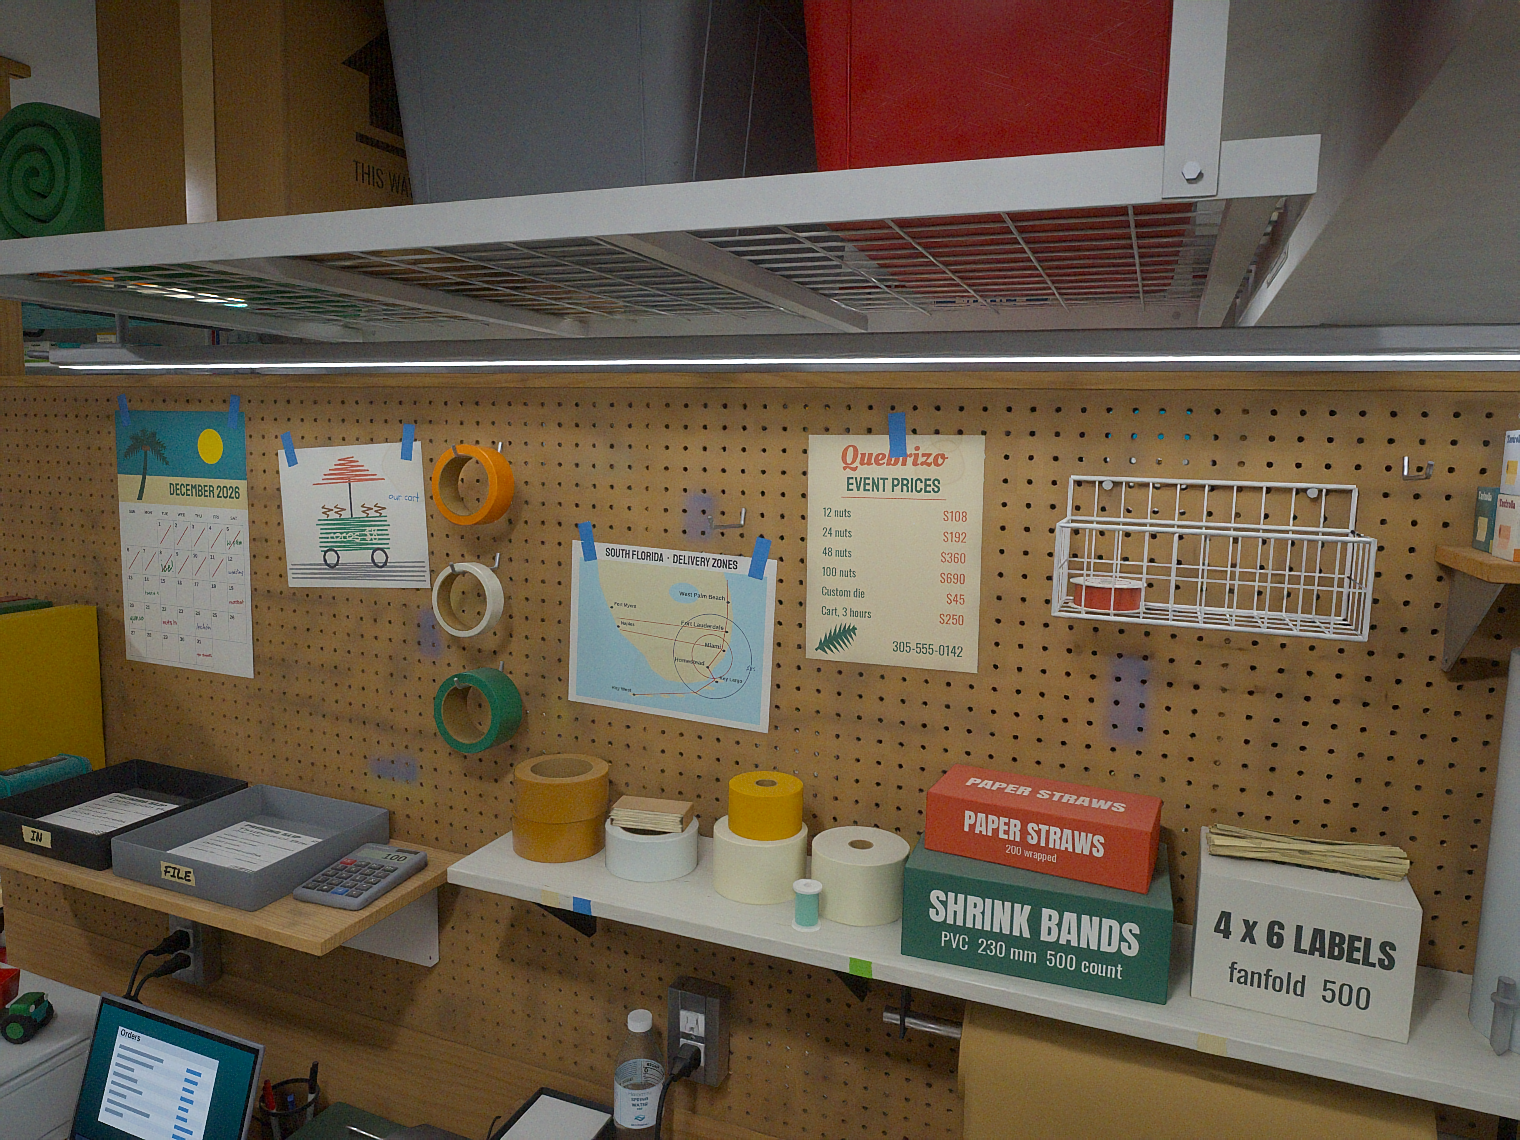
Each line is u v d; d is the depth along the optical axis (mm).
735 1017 1256
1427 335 787
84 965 1730
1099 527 924
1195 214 830
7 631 1477
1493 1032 814
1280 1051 823
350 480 1399
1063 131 825
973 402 1072
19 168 1209
